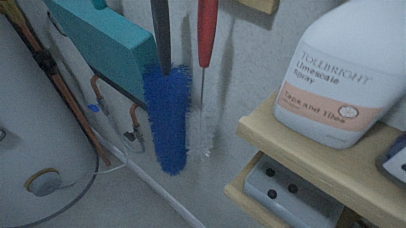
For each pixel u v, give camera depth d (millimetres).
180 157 581
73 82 1104
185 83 421
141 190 1321
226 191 427
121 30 421
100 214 1244
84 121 1097
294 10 288
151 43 421
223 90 454
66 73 1084
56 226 1213
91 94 1044
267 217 396
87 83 984
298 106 261
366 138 285
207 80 467
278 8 298
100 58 533
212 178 742
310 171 253
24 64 842
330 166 248
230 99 456
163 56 385
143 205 1272
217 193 787
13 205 1049
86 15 446
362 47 196
